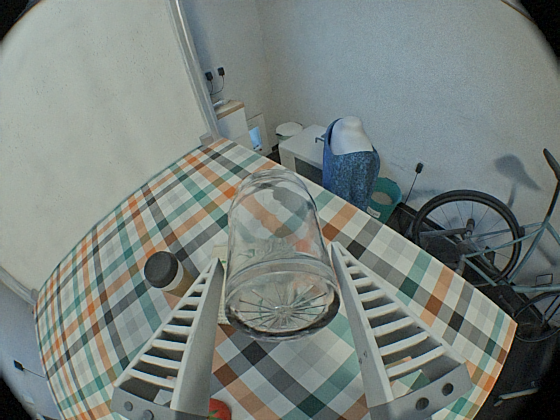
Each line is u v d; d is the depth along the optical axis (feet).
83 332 0.922
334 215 1.373
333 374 0.738
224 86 4.232
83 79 0.976
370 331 0.184
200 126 2.233
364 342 0.186
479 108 1.694
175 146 2.127
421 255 1.048
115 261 1.379
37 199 1.037
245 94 4.755
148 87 1.533
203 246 1.369
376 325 0.223
